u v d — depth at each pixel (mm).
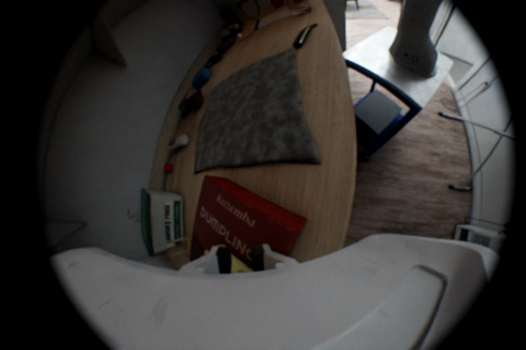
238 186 192
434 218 457
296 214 151
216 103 288
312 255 134
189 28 301
